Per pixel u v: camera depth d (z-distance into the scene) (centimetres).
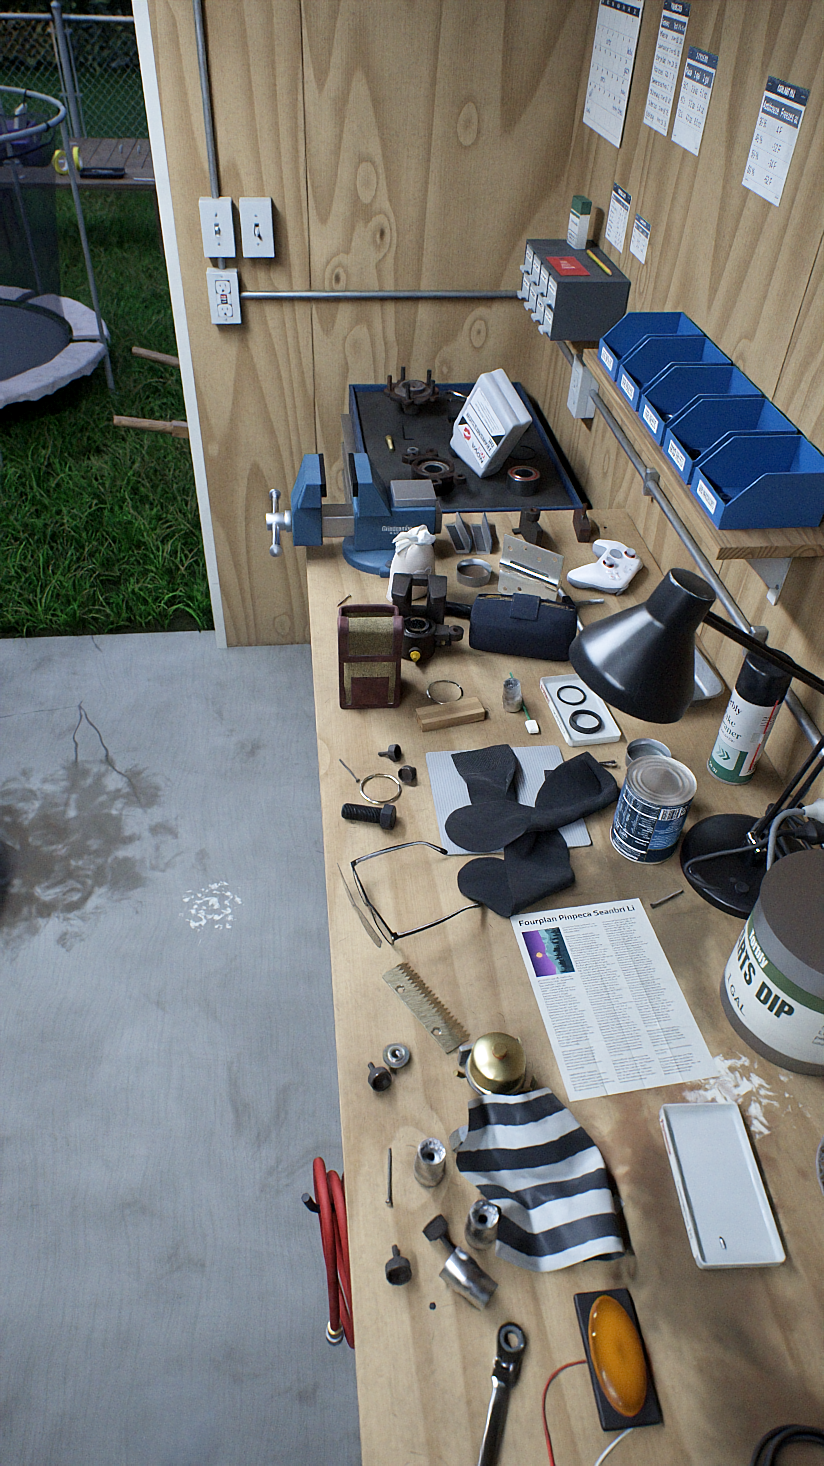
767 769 133.4
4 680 281.8
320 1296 161.6
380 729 137.0
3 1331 156.1
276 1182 175.5
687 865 115.7
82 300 503.4
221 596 283.9
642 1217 87.5
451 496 202.1
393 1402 76.1
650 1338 80.1
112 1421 147.5
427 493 164.5
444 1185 89.0
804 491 113.6
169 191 209.6
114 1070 190.9
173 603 314.0
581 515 179.1
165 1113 184.6
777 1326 81.1
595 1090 96.5
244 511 265.5
